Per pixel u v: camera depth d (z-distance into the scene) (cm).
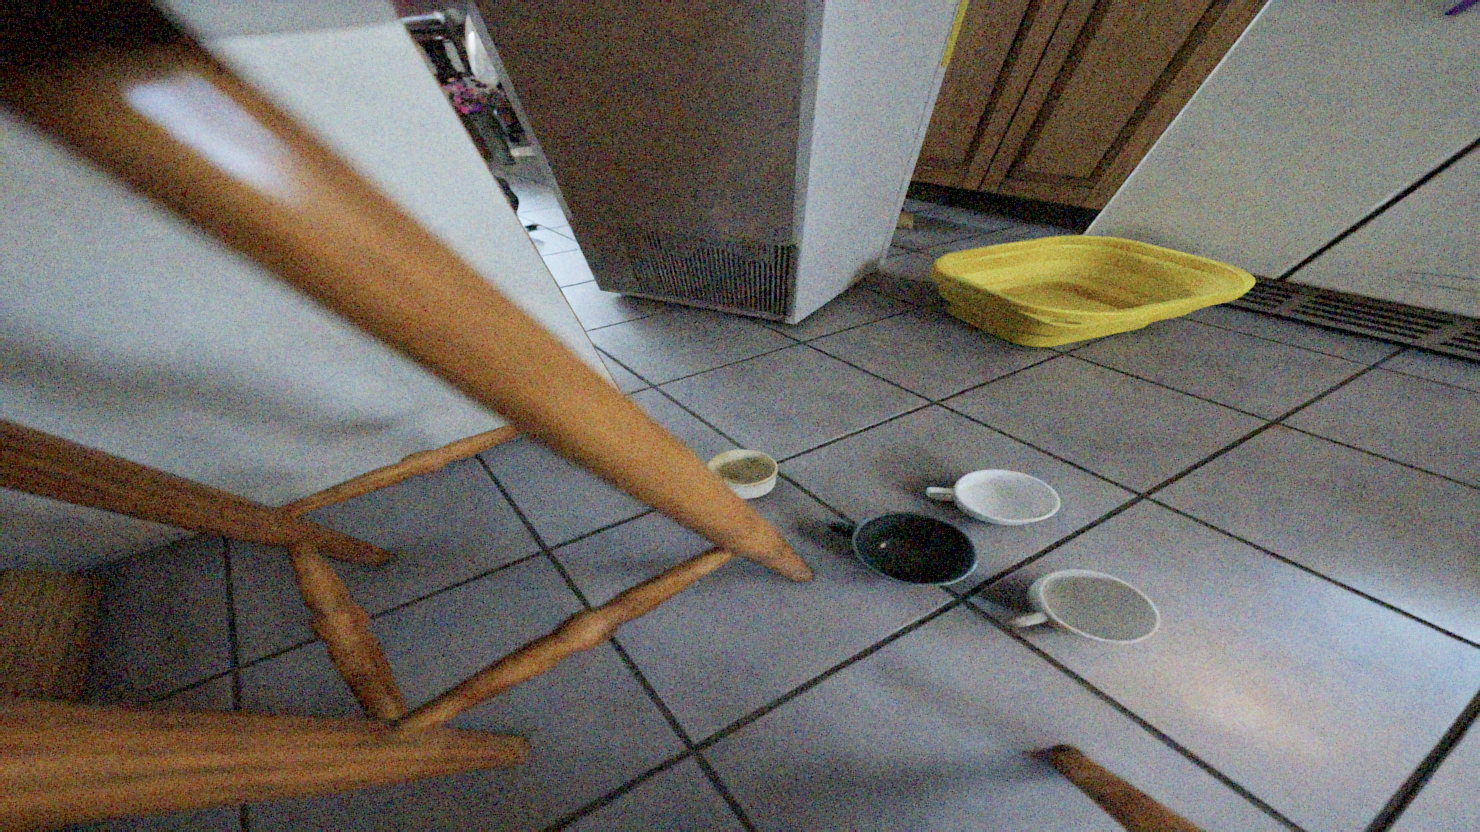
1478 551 49.5
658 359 86.9
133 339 37.2
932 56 68.9
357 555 48.4
